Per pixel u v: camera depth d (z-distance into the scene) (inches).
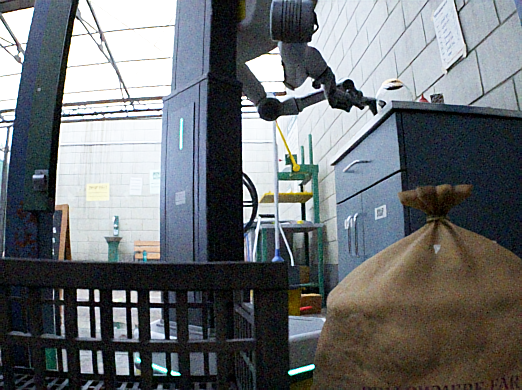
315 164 165.74
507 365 17.68
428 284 20.05
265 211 308.31
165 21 203.00
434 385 18.33
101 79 243.76
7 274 13.11
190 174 44.35
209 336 39.49
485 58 58.25
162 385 26.85
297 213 224.99
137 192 301.76
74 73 235.93
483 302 18.71
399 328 19.28
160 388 26.10
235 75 47.38
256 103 68.13
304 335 40.42
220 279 14.36
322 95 69.25
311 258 189.22
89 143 302.51
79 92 251.14
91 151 303.14
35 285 13.26
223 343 14.14
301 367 39.19
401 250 22.82
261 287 14.54
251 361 21.56
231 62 47.23
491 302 18.67
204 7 47.39
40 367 12.91
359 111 121.74
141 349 13.64
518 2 41.09
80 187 298.23
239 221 44.38
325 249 164.44
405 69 89.04
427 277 20.30
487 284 19.32
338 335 21.42
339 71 141.25
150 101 269.01
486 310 18.57
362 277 22.93
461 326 18.53
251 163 312.82
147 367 13.59
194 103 45.26
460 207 46.71
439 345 18.56
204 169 42.81
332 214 153.94
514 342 17.67
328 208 160.00
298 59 42.00
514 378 17.49
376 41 105.26
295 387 38.27
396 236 47.83
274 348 14.31
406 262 20.87
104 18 196.60
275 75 248.57
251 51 55.16
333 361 21.34
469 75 63.36
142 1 188.88
